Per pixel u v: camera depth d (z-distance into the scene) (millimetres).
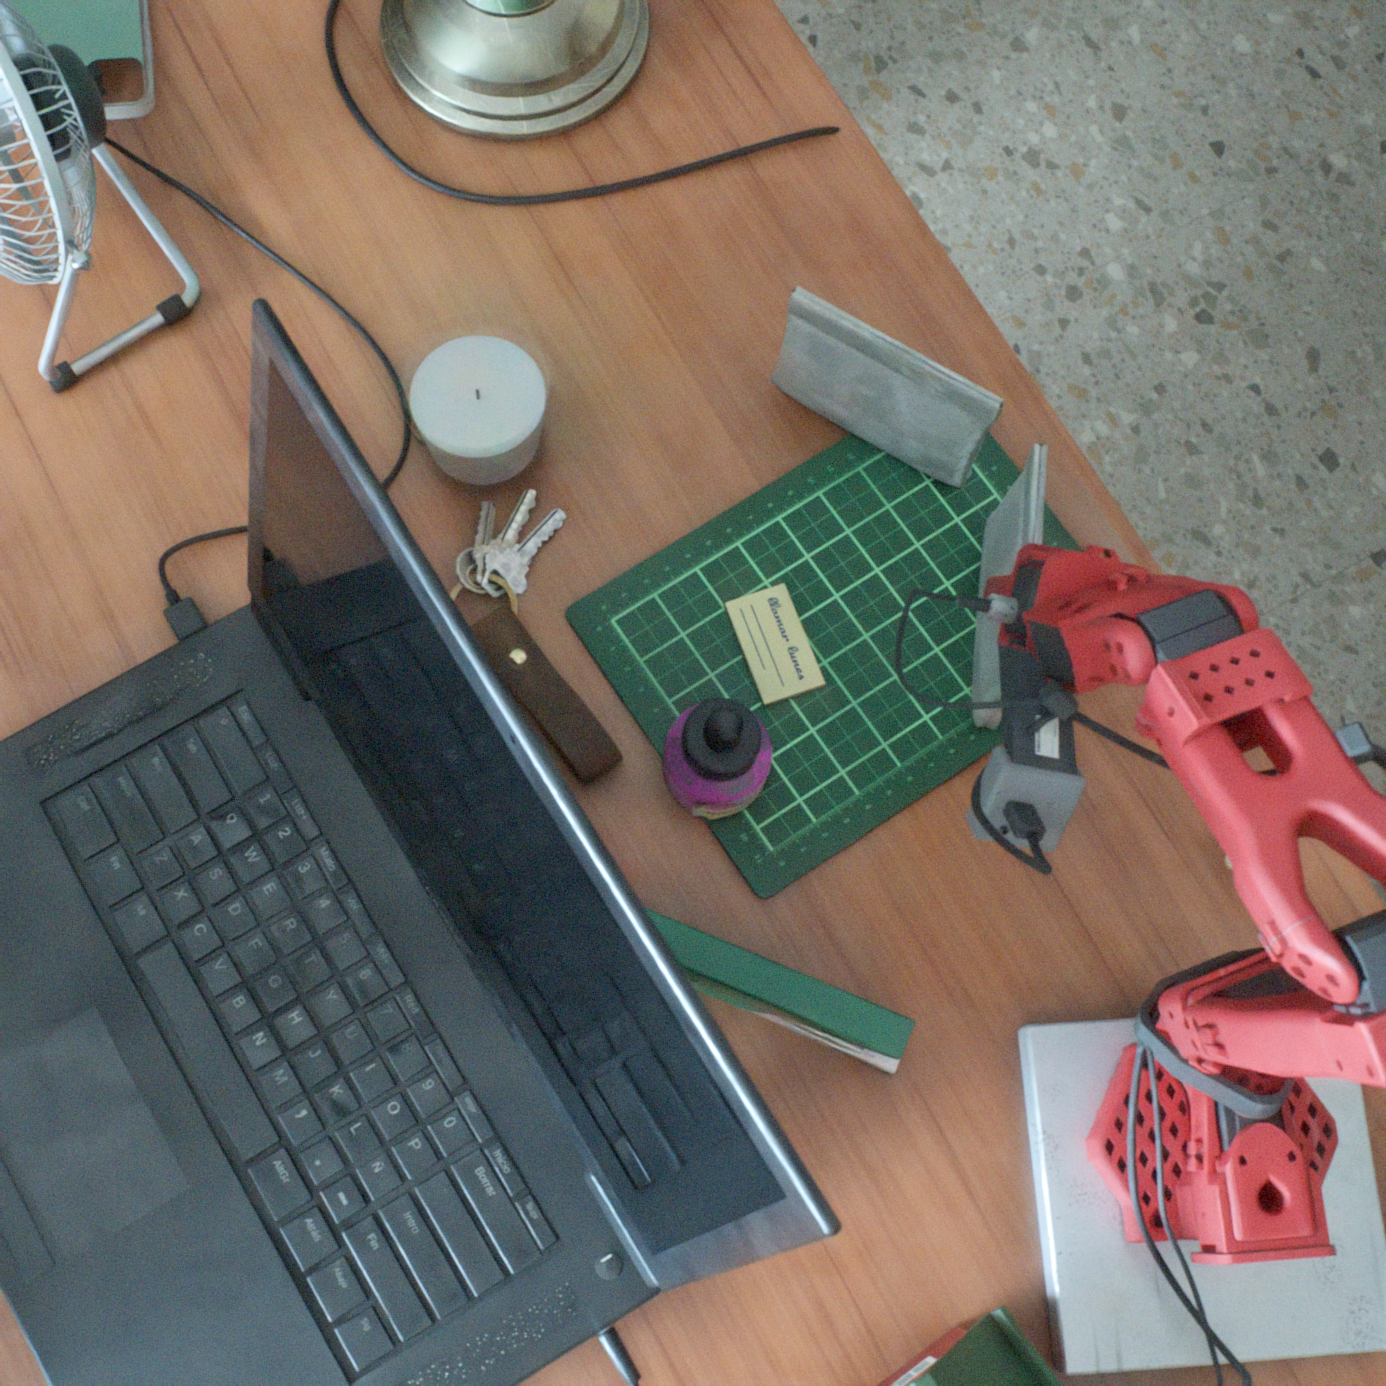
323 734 822
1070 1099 778
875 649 856
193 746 820
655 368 905
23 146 940
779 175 941
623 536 876
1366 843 578
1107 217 1799
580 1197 761
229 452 887
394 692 675
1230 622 621
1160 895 825
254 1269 749
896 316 917
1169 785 842
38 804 810
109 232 924
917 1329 765
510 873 646
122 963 788
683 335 911
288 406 630
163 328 907
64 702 845
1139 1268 756
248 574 806
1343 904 825
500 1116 771
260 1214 759
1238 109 1843
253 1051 778
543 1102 773
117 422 891
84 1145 763
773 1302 767
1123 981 813
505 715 572
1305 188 1814
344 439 600
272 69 957
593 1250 754
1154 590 658
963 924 820
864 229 932
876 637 858
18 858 802
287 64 958
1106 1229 761
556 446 891
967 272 1776
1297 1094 766
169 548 860
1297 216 1804
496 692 574
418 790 709
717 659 853
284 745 820
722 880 824
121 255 920
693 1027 546
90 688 848
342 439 600
